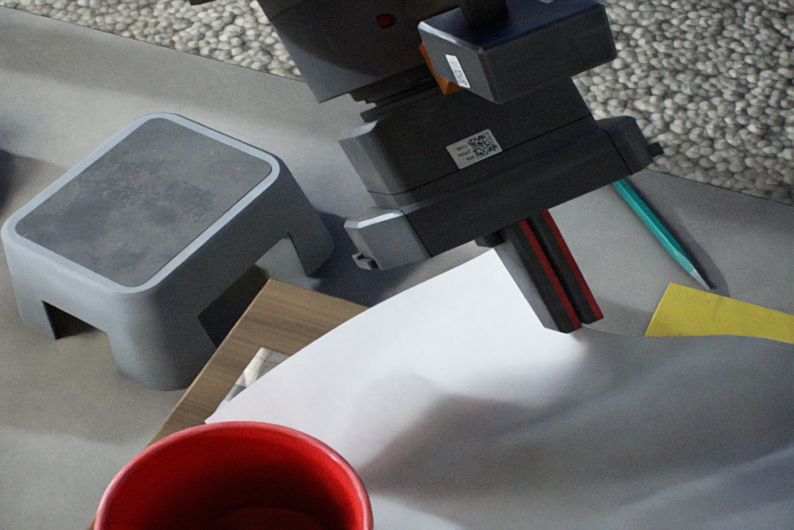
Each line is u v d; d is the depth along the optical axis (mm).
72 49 1894
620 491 579
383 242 441
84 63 1873
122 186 1436
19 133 1782
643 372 529
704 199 1671
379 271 1607
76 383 1508
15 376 1517
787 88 1804
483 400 523
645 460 588
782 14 1907
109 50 1891
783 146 1731
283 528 565
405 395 536
